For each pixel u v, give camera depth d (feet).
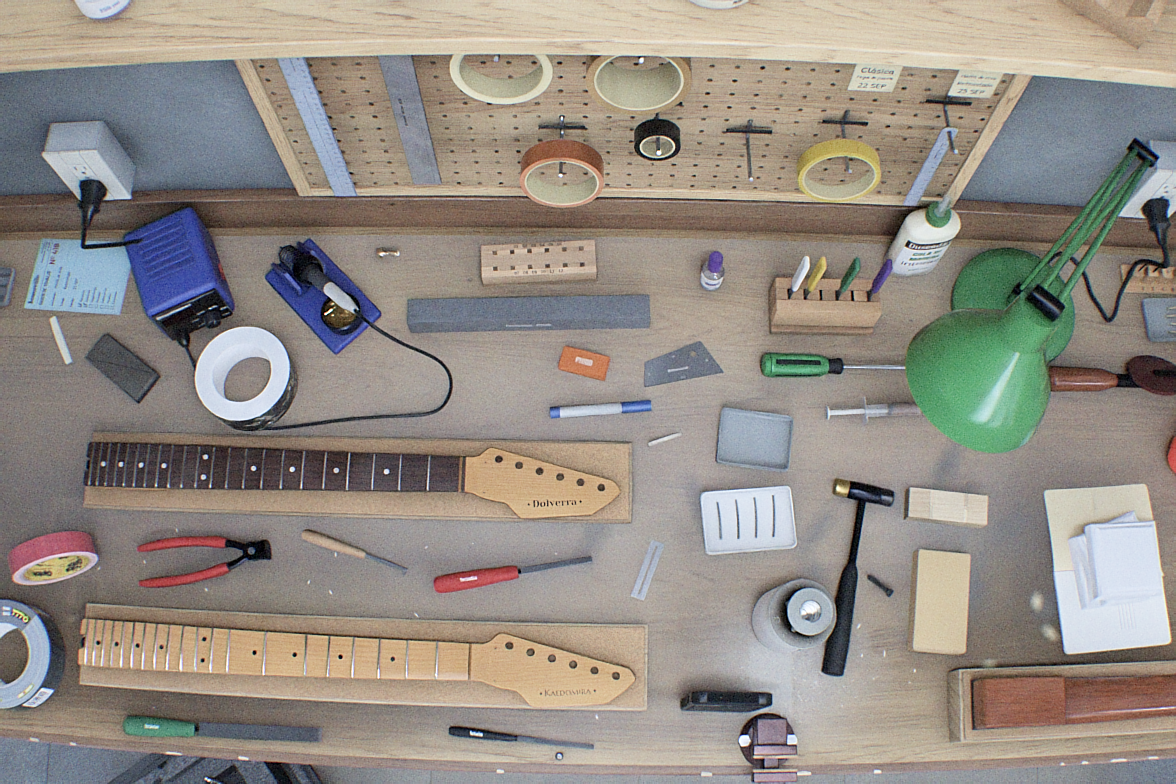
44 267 4.839
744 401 4.644
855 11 2.672
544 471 4.468
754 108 3.904
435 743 4.239
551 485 4.451
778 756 4.024
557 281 4.784
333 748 4.230
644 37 2.644
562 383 4.669
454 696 4.255
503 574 4.388
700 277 4.758
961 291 4.714
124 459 4.447
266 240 4.869
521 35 2.647
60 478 4.549
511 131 4.080
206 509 4.481
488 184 4.467
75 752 7.018
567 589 4.417
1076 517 4.479
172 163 4.443
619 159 4.264
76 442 4.596
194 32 2.663
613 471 4.518
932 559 4.359
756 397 4.649
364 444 4.552
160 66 3.778
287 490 4.435
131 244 4.517
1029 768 6.983
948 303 4.774
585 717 4.269
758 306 4.769
